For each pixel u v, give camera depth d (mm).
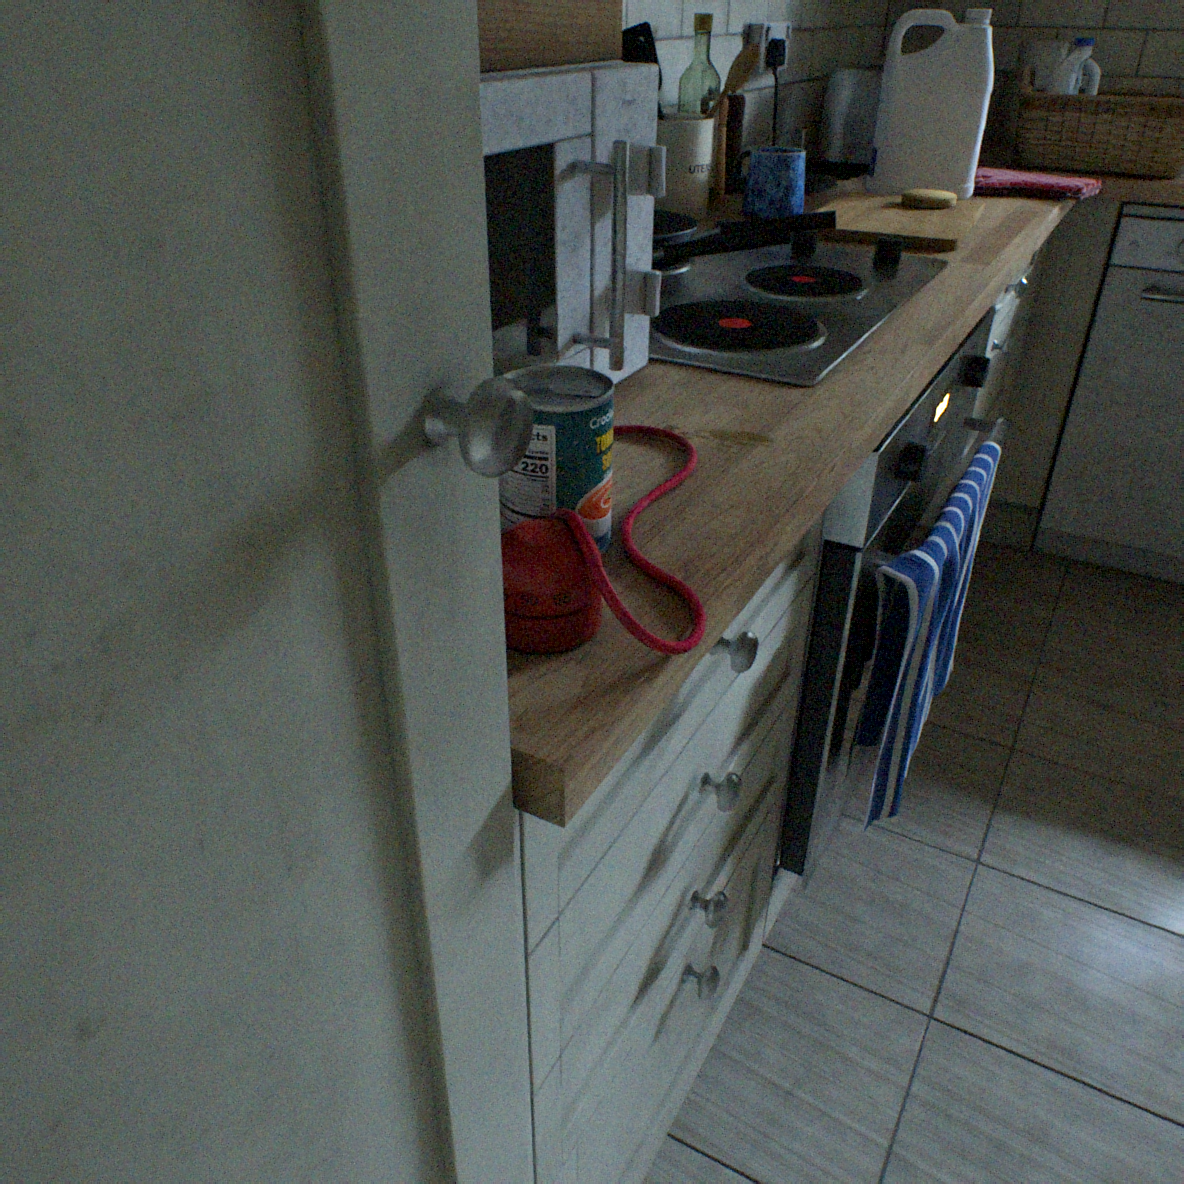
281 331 283
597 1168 902
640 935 800
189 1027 327
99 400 238
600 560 555
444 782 416
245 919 337
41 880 260
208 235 253
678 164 1550
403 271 310
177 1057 325
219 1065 346
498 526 400
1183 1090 1301
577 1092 788
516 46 697
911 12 1677
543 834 573
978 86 1688
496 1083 556
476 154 326
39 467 229
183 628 280
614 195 729
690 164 1553
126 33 220
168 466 261
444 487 360
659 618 587
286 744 332
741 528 686
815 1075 1316
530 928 593
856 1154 1226
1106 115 2013
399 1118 479
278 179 268
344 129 273
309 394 299
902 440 1012
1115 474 2306
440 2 293
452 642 393
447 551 372
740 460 787
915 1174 1206
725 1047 1350
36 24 203
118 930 288
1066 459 2344
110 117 222
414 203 306
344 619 342
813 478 758
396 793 400
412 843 413
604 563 643
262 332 277
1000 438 1322
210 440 271
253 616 303
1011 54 2535
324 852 367
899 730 1110
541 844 574
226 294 263
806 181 1839
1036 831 1704
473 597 398
